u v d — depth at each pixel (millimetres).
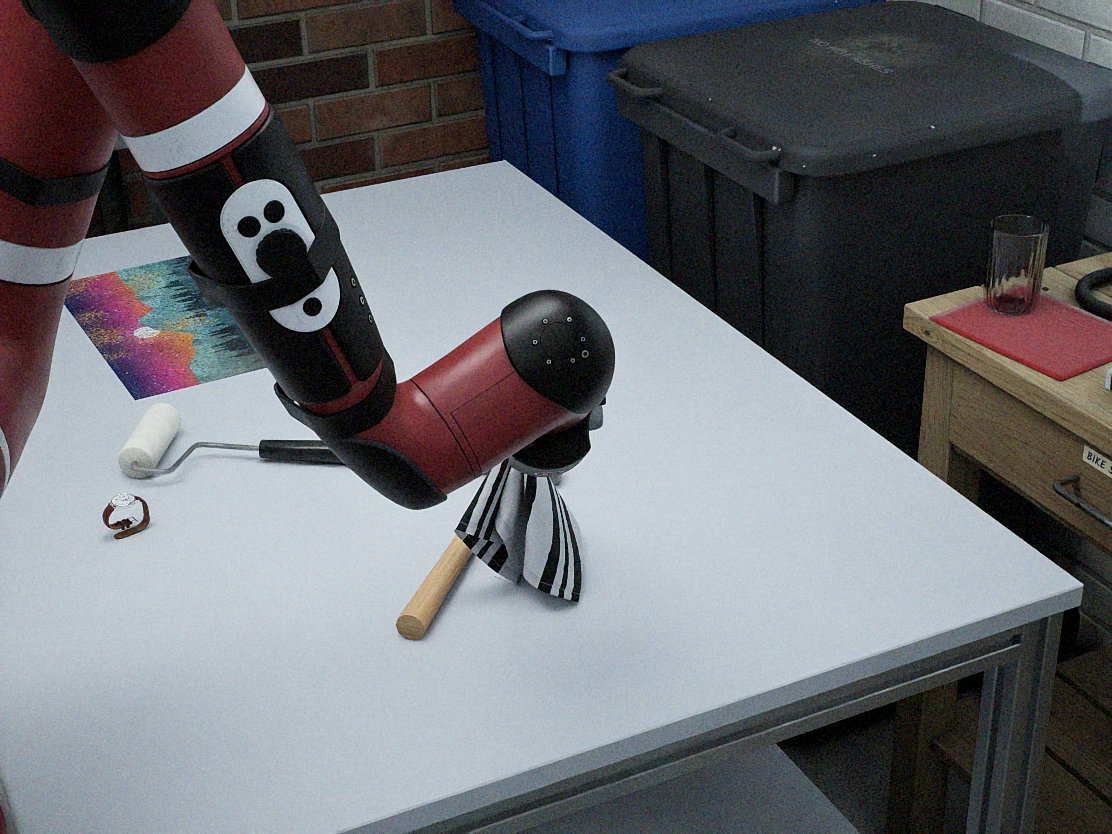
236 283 1105
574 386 1218
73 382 2039
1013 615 1604
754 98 2210
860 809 2501
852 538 1708
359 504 1784
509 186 2563
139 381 2036
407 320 2167
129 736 1464
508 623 1595
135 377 2045
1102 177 2514
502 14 2729
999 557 1673
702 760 1518
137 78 1024
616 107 2630
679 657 1544
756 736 1535
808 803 2160
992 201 2252
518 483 1594
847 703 1571
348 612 1616
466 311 2187
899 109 2155
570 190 2726
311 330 1123
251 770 1423
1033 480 1936
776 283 2242
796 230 2165
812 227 2151
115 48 1011
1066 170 2287
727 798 2171
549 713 1479
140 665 1551
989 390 1968
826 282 2189
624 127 2653
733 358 2056
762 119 2159
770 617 1595
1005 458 1971
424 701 1497
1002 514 2559
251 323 1127
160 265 2333
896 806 2378
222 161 1062
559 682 1516
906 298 2262
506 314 1230
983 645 1619
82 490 1821
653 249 2532
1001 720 1702
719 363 2045
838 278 2191
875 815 2489
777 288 2243
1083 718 2321
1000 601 1609
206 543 1726
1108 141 2336
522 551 1645
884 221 2182
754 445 1873
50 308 1292
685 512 1757
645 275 2271
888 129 2116
